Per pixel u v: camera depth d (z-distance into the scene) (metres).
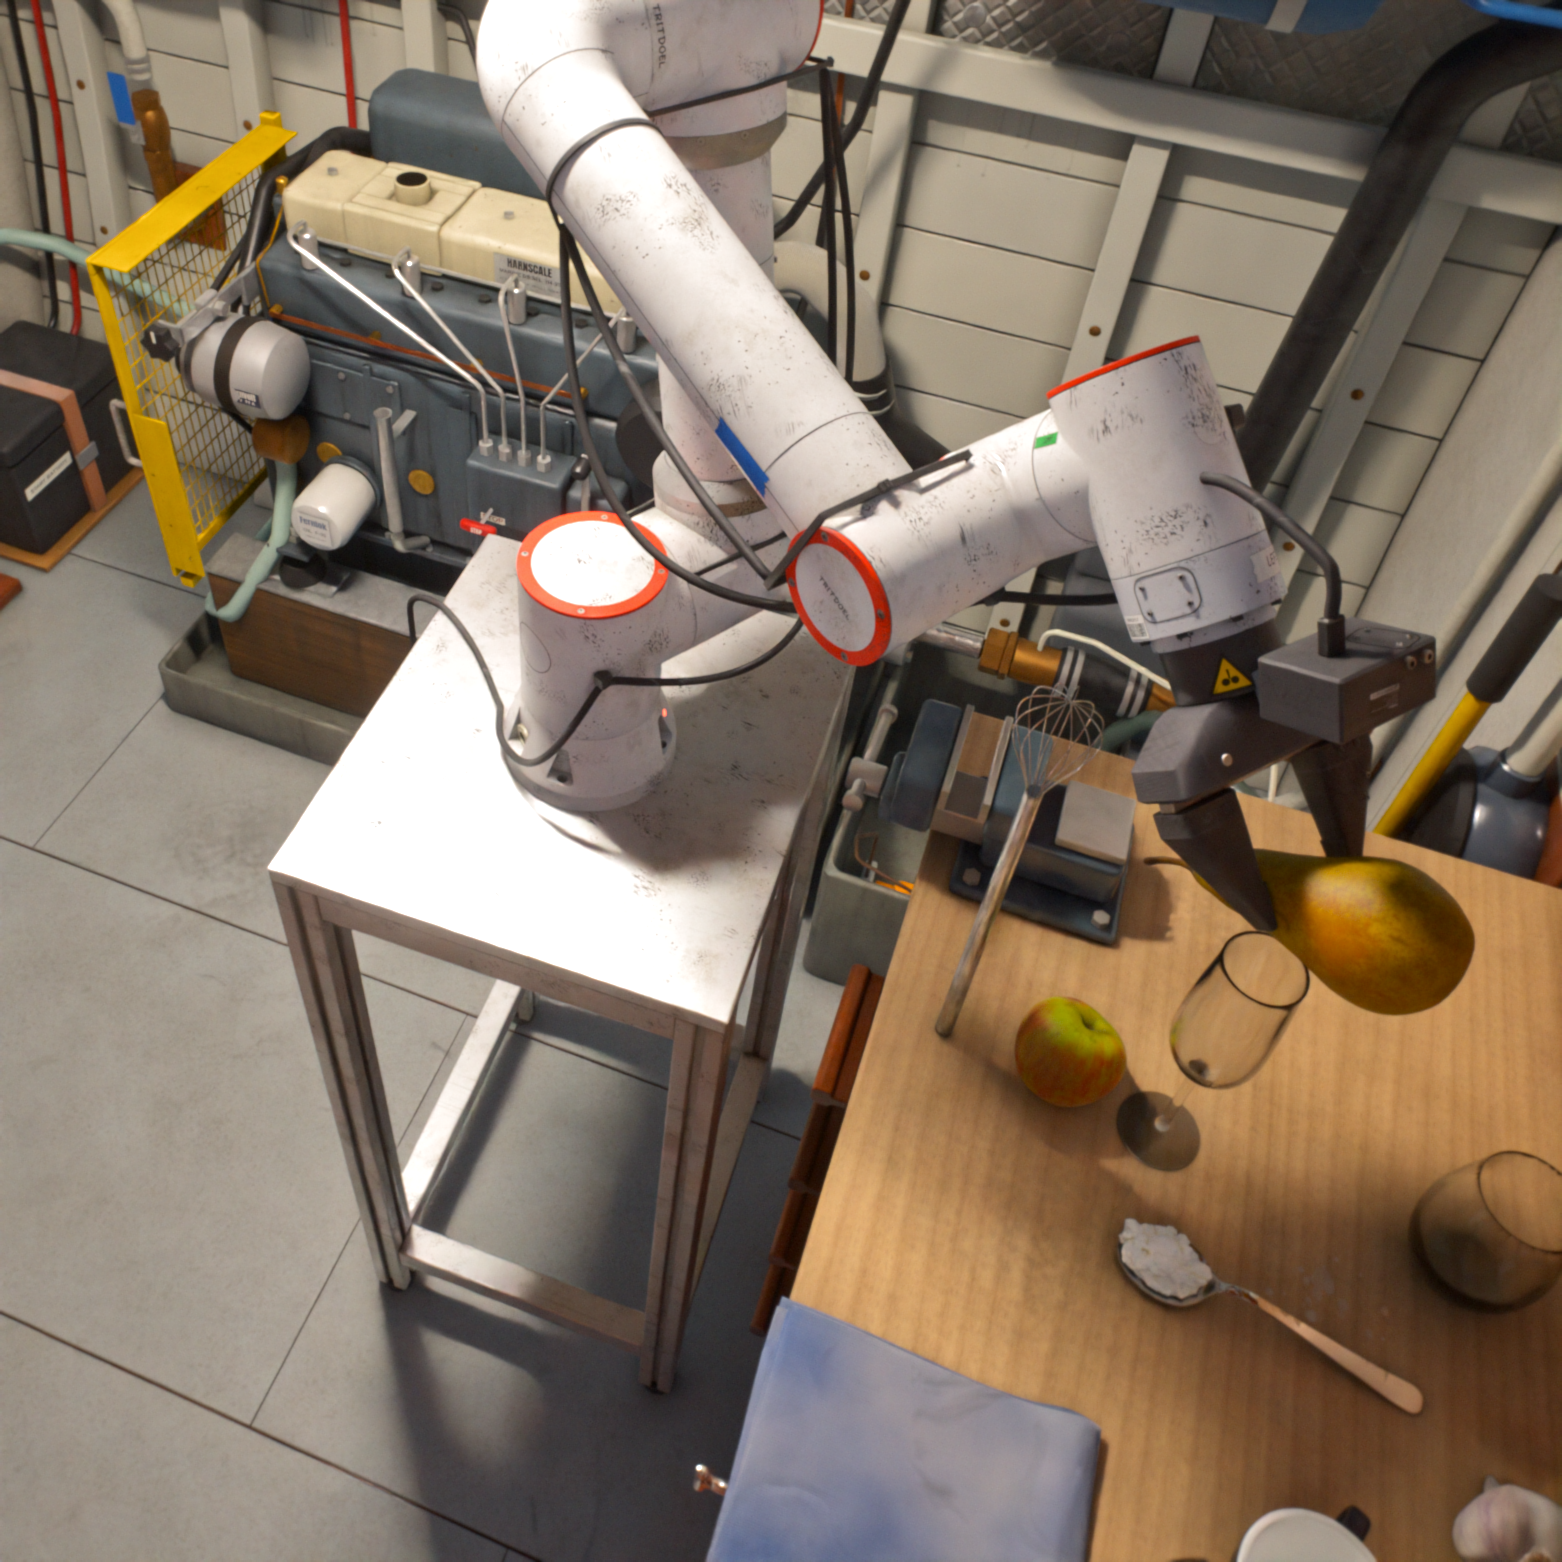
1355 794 0.733
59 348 2.622
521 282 1.819
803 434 0.751
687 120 0.914
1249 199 1.908
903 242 2.122
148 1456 1.615
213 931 2.094
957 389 2.232
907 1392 0.861
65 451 2.573
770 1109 1.947
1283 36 1.757
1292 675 0.645
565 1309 1.619
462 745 1.214
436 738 1.217
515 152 0.843
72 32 2.349
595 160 0.799
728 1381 1.704
